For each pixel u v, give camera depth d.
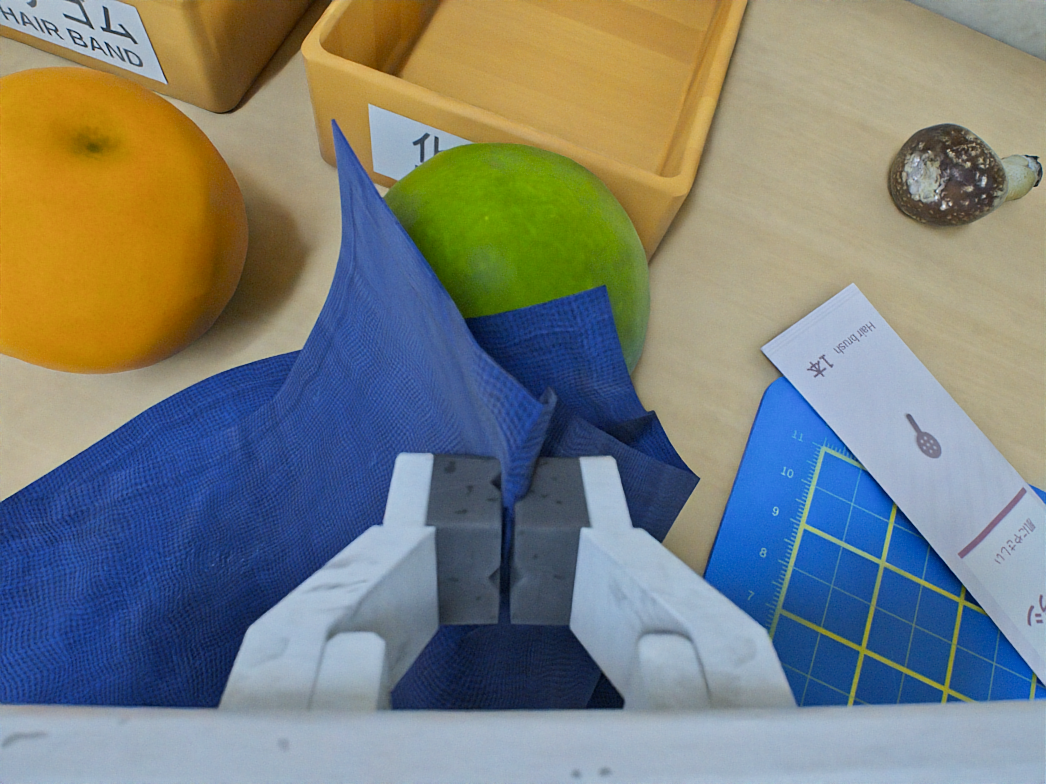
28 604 0.152
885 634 0.184
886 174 0.251
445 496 0.088
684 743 0.051
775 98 0.258
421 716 0.053
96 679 0.147
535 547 0.086
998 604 0.186
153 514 0.168
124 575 0.160
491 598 0.090
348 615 0.070
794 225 0.236
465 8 0.245
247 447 0.173
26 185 0.128
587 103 0.236
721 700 0.062
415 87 0.177
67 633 0.152
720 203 0.234
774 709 0.055
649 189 0.177
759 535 0.189
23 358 0.149
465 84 0.232
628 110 0.238
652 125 0.237
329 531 0.147
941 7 0.293
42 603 0.153
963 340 0.228
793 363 0.207
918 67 0.278
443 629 0.101
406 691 0.108
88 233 0.132
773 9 0.278
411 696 0.107
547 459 0.096
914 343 0.224
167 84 0.211
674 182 0.177
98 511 0.166
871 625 0.184
